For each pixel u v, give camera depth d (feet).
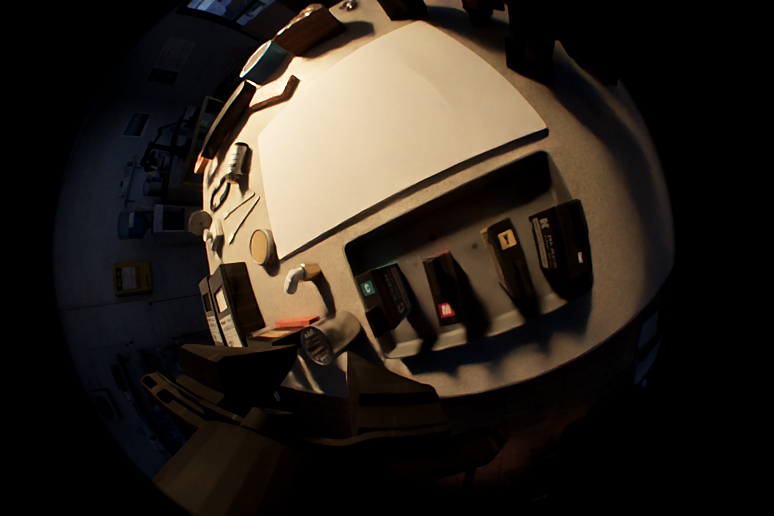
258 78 0.787
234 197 0.939
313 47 0.625
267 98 0.717
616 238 0.182
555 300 0.274
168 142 4.631
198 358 0.174
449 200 0.407
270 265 0.768
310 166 0.613
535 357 0.318
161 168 4.233
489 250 0.340
